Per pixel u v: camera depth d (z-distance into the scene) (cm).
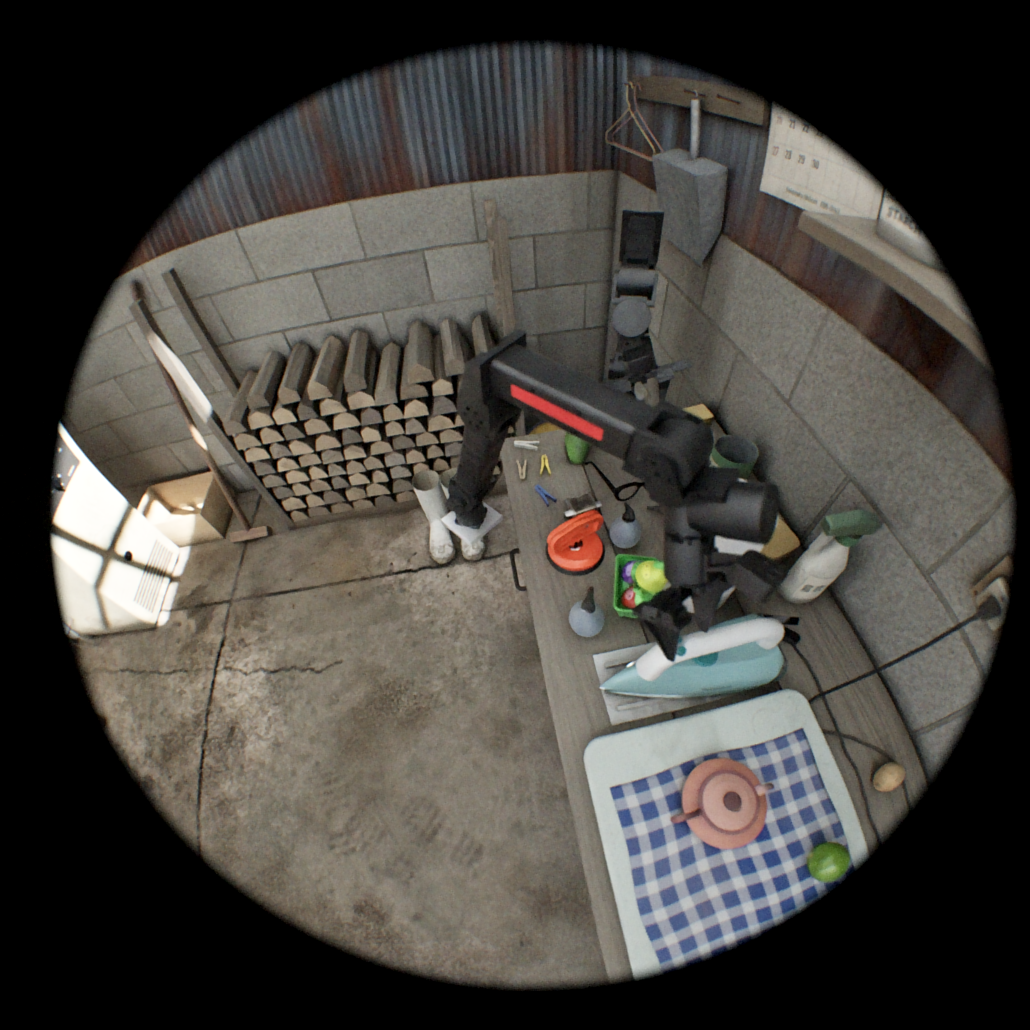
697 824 48.8
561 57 99.4
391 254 138.9
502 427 57.7
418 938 98.2
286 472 169.8
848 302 58.1
